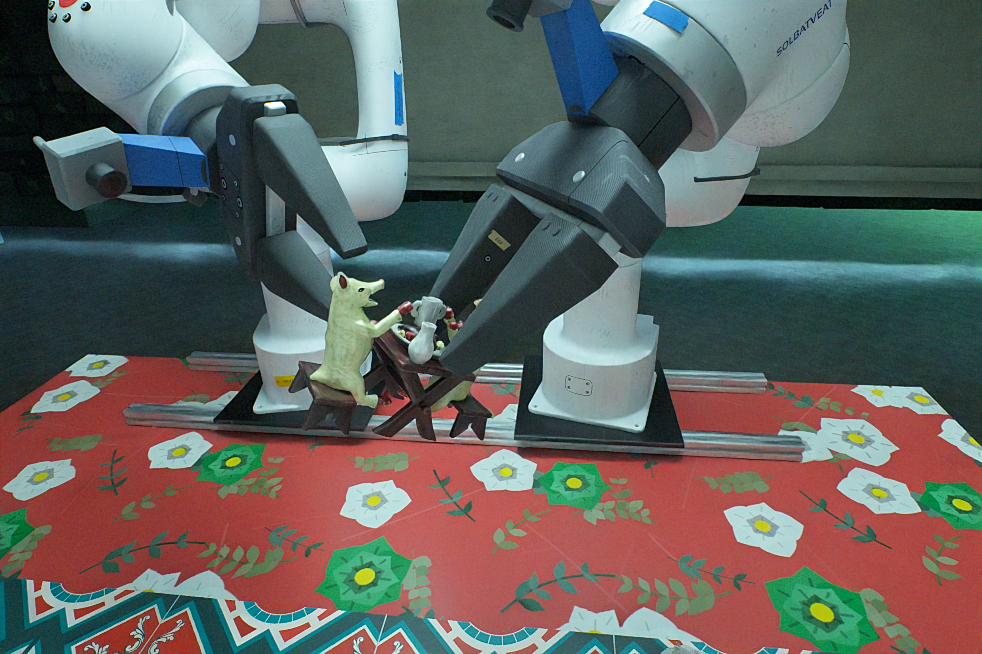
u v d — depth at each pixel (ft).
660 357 8.064
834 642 1.387
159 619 1.474
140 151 1.078
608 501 1.835
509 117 5.942
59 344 8.832
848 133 5.545
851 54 5.251
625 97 0.808
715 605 1.488
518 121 5.946
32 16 11.086
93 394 2.472
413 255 12.163
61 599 1.532
